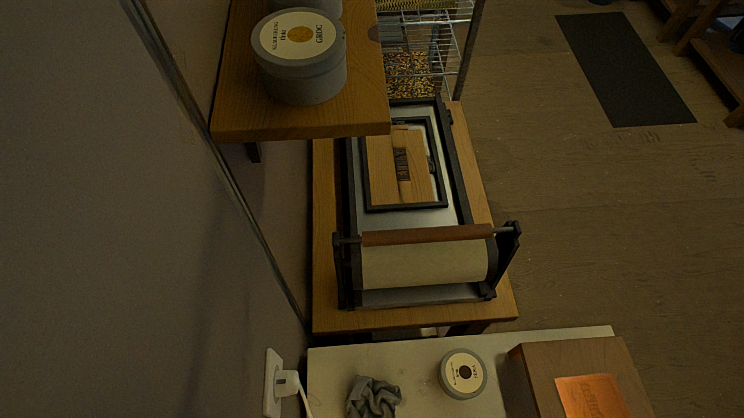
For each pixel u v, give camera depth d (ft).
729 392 5.221
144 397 0.815
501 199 6.744
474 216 3.595
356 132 1.296
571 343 2.491
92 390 0.664
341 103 1.308
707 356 5.447
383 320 3.093
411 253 2.710
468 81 8.279
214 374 1.194
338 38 1.225
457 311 3.136
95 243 0.691
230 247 1.412
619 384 2.372
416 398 2.570
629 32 9.127
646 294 5.890
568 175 7.020
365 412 2.480
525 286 5.933
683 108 7.868
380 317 3.105
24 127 0.561
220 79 1.363
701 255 6.231
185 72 1.120
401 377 2.635
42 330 0.569
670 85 8.216
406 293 3.056
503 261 2.836
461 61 4.220
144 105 0.884
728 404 5.148
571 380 2.375
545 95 8.073
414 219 3.403
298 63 1.162
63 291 0.612
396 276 2.720
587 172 7.058
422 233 2.549
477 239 2.764
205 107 1.256
